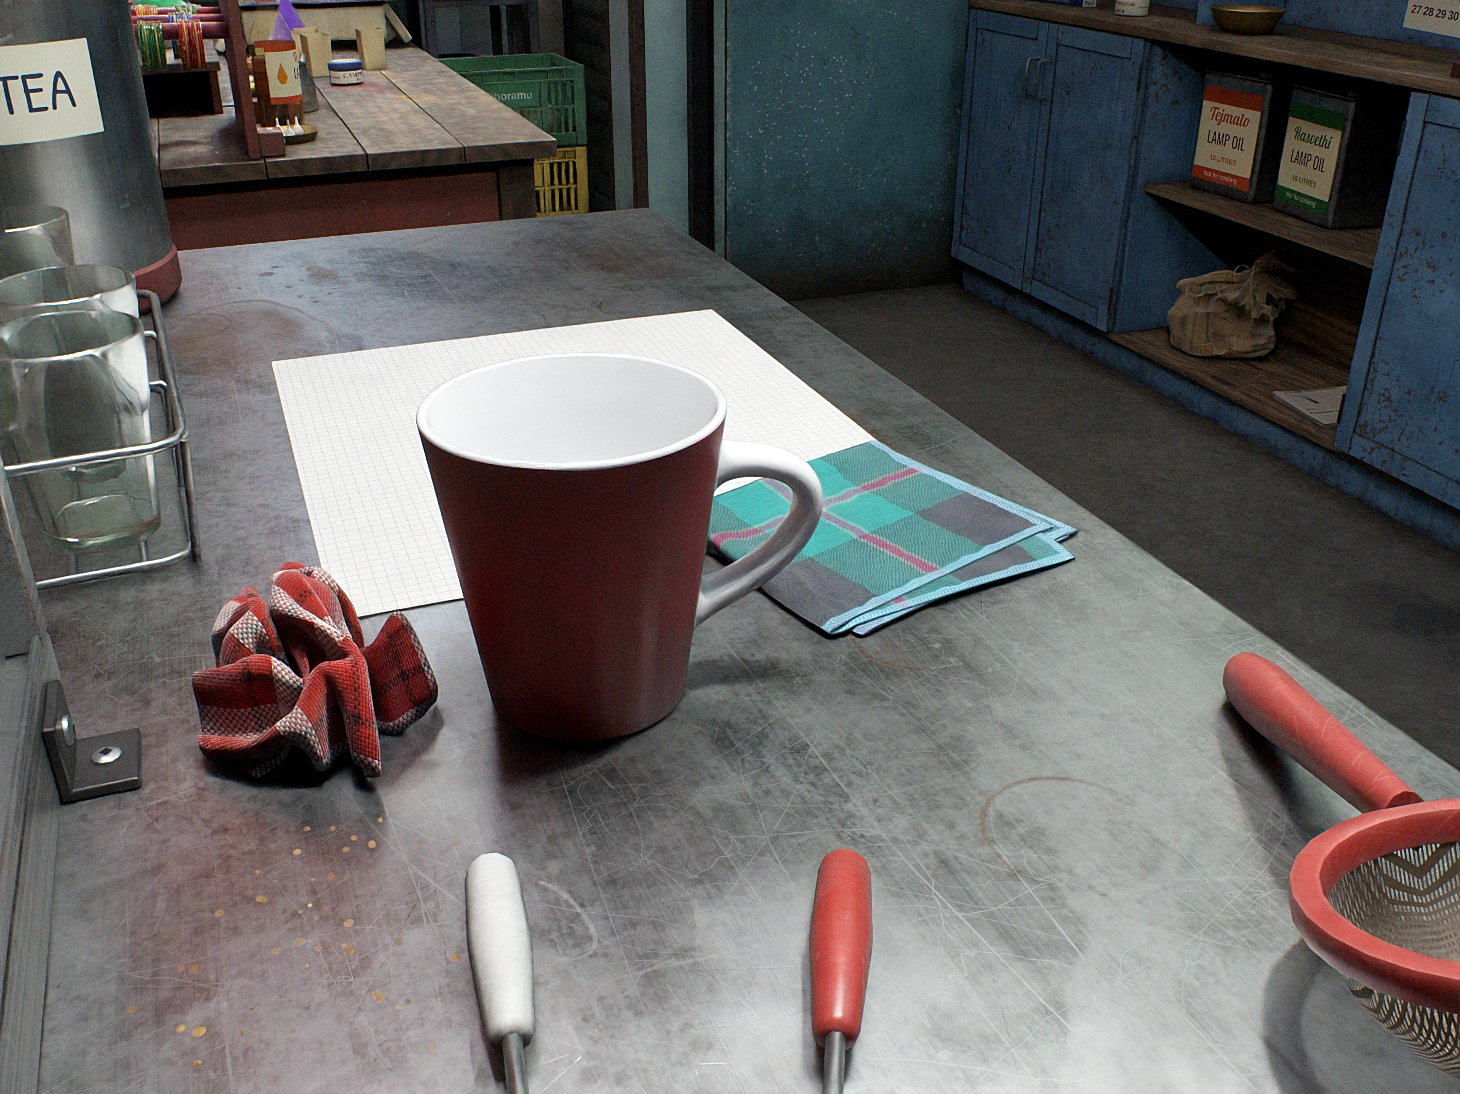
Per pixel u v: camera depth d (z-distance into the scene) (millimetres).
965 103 3560
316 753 379
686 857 358
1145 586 493
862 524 527
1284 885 348
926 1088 290
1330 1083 290
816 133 3521
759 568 416
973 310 3644
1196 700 426
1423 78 2212
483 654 402
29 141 699
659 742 404
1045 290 3363
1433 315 2284
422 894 344
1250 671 403
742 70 3370
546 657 384
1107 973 320
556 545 359
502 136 1949
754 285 842
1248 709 399
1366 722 415
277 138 1806
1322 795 382
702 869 353
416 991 314
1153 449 2784
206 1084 289
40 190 712
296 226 1888
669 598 386
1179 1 3246
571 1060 296
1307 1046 300
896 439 618
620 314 786
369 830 367
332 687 383
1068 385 3123
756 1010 310
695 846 362
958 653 451
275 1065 294
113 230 748
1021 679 436
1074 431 2869
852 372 699
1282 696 383
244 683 392
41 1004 304
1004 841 364
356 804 377
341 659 384
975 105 3525
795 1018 308
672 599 387
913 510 538
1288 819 372
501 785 385
